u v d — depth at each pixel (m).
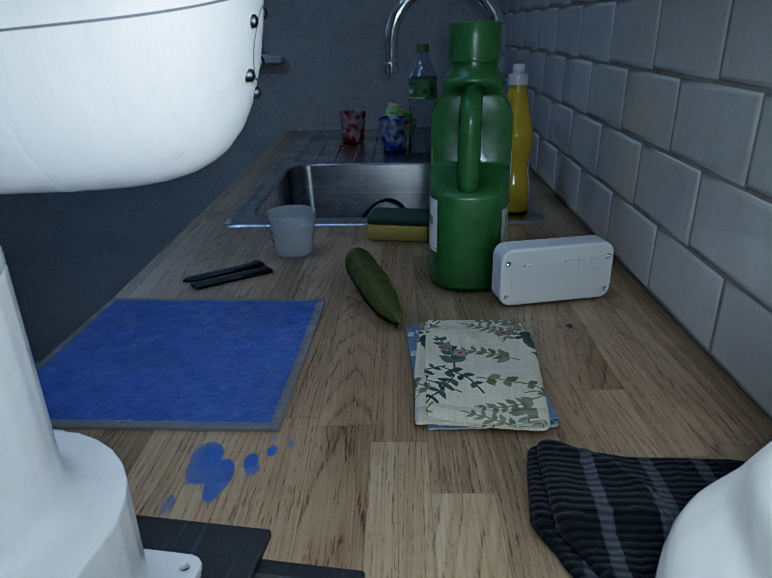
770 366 0.472
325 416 0.492
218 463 0.441
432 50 1.772
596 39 0.872
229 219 0.994
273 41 1.769
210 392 0.524
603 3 0.844
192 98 0.154
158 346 0.602
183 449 0.457
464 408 0.483
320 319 0.656
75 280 2.073
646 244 0.706
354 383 0.537
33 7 0.134
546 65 1.164
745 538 0.114
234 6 0.152
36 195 1.960
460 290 0.715
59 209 1.977
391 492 0.411
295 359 0.573
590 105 0.903
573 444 0.453
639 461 0.420
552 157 1.128
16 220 1.993
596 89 0.875
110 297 2.096
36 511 0.224
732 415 0.483
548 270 0.665
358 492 0.411
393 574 0.349
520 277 0.663
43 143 0.152
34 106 0.144
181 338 0.616
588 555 0.347
